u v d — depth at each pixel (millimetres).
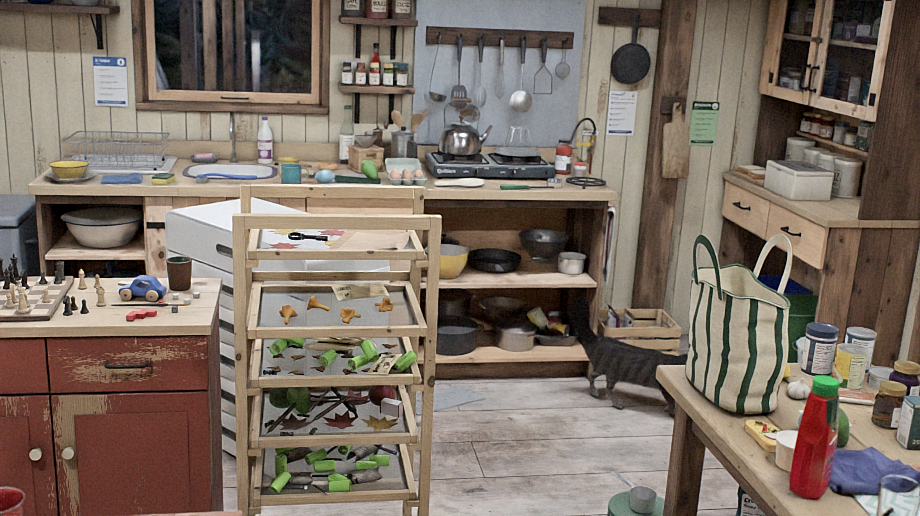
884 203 3930
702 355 2369
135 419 2546
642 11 4553
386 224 2512
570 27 4523
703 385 2372
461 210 4687
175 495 2625
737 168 4775
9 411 2487
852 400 2374
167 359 2517
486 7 4434
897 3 3699
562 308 4863
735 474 2234
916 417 2123
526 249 4602
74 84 4251
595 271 4326
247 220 2450
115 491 2593
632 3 4555
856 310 4049
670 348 4646
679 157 4592
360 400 2882
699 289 2380
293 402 2804
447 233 4708
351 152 4322
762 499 2105
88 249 3983
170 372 2528
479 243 4749
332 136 4500
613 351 4086
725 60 4708
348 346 2816
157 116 4346
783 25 4536
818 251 3986
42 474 2549
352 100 4469
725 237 4934
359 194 2855
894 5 3701
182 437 2581
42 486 2558
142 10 4275
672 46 4542
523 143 4642
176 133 4380
